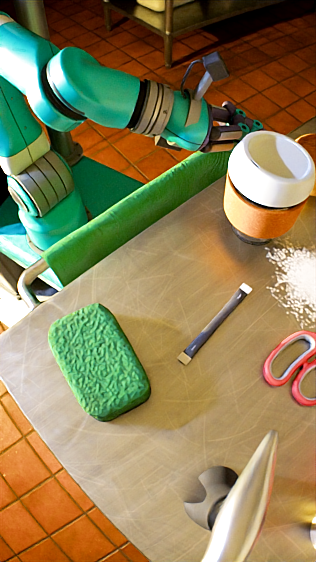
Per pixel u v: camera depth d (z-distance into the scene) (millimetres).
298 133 565
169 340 413
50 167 653
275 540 311
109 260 455
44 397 377
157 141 444
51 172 654
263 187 363
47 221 722
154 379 393
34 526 985
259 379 396
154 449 358
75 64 348
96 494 331
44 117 360
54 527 991
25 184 633
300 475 346
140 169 1666
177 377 395
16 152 601
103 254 546
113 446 357
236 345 413
